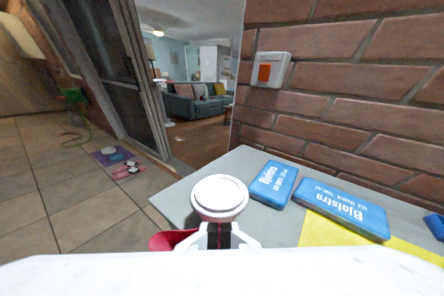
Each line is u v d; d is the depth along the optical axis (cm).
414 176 32.6
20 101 241.9
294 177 36.0
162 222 94.7
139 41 89.2
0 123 216.5
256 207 30.3
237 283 5.5
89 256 6.8
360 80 29.7
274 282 5.5
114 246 80.4
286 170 38.4
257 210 29.7
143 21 353.7
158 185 124.0
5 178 119.9
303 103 38.3
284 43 34.0
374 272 6.1
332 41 29.2
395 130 30.4
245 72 43.2
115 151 166.9
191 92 301.8
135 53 91.2
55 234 84.0
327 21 28.4
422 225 29.0
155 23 362.9
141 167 141.5
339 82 31.8
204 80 543.1
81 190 113.9
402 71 26.0
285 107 41.5
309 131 40.9
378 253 7.2
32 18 140.0
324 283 5.5
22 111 248.3
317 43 30.7
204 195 20.0
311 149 43.2
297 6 29.5
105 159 152.3
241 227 26.2
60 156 152.1
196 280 5.6
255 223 27.1
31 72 236.4
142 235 86.6
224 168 41.8
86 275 5.7
